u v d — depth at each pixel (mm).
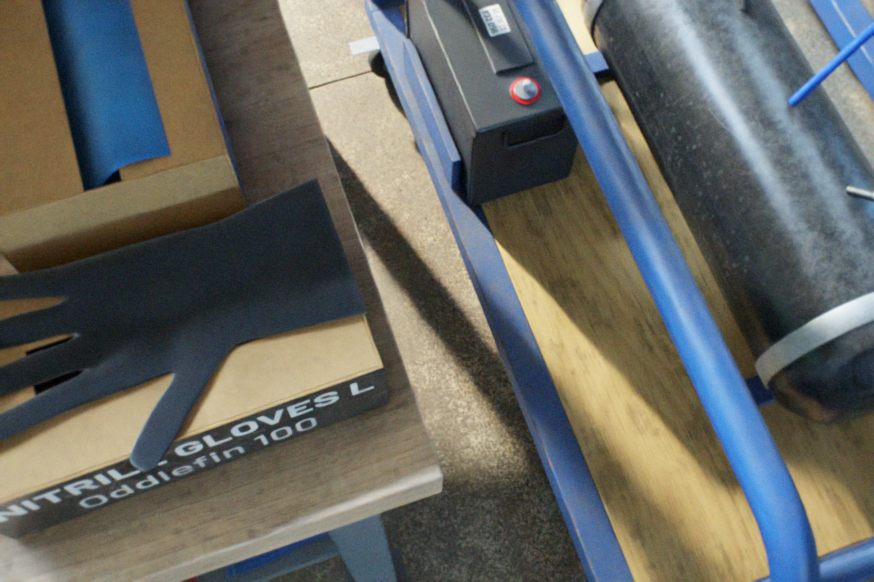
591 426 1355
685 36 1312
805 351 1167
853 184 1205
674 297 579
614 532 1297
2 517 535
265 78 713
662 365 1393
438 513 1482
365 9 1695
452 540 1466
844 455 1344
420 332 1602
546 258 1460
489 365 1580
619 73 1416
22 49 585
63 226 567
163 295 562
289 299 558
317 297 558
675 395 1375
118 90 571
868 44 1630
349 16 1863
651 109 1354
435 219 1687
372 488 592
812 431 1357
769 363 1223
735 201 1244
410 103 1569
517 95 1309
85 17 593
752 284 1230
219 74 713
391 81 1803
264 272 569
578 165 1526
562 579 1445
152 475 566
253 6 739
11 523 549
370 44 1708
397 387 618
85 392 534
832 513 1311
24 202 543
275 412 549
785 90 1258
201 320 557
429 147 1536
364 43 1709
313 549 1271
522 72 1331
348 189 1709
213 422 535
